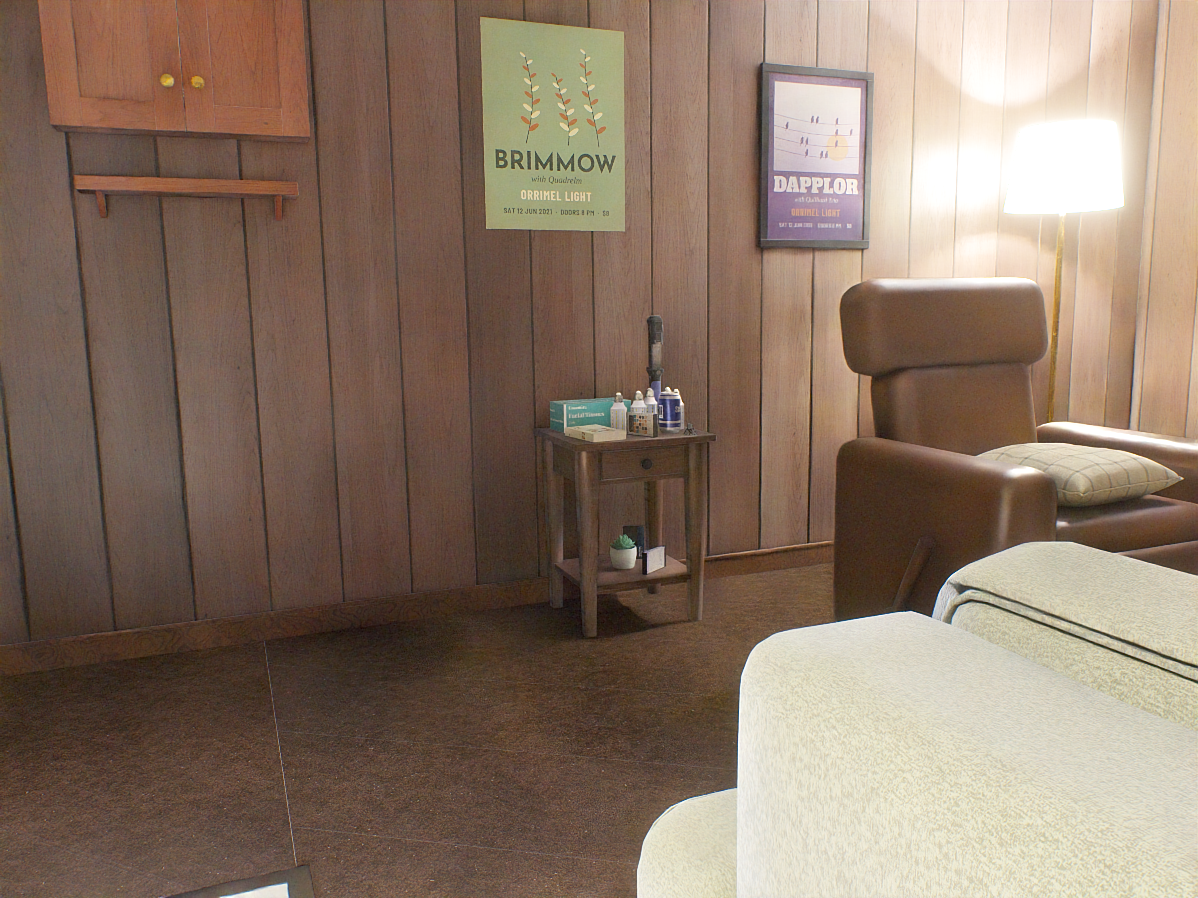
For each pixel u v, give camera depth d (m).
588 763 2.037
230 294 2.664
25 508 2.548
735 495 3.368
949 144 3.502
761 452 3.383
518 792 1.921
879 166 3.403
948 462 2.228
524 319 2.991
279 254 2.697
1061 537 2.132
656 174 3.089
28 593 2.578
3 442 2.508
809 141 3.268
